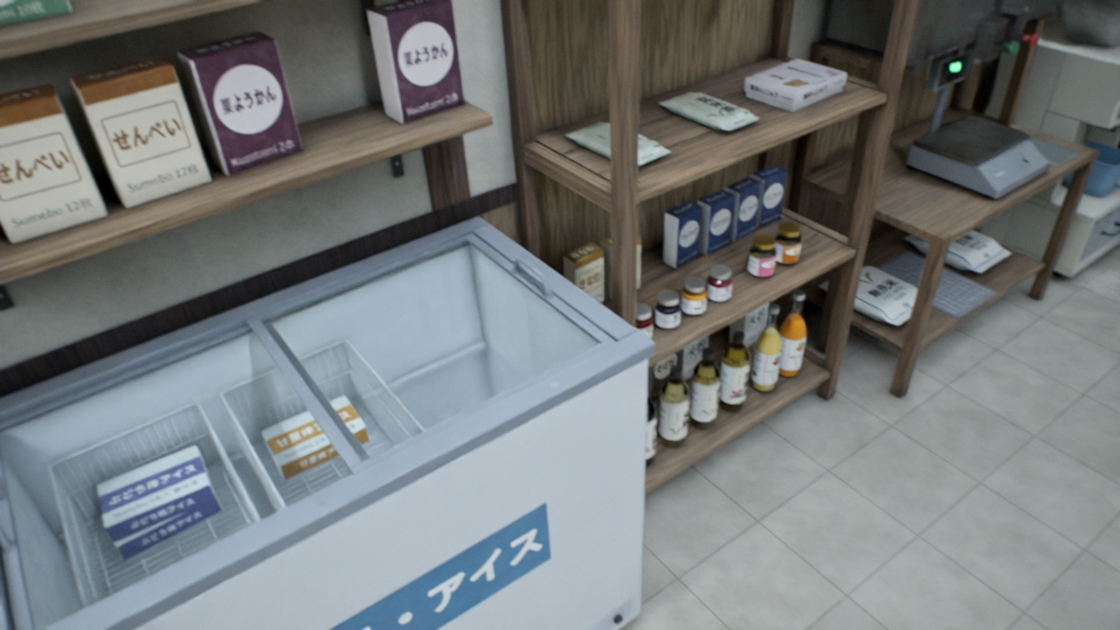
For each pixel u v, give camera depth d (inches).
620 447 59.75
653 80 77.81
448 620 56.98
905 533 83.39
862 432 95.61
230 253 60.77
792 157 98.34
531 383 53.41
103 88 45.32
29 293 53.43
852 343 109.38
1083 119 106.88
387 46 54.66
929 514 85.22
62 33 40.45
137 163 48.33
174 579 41.71
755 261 82.33
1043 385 100.64
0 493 47.59
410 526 49.74
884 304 101.42
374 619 51.91
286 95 52.29
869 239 119.92
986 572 79.02
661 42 76.11
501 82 68.09
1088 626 73.63
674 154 67.44
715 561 81.82
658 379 93.62
